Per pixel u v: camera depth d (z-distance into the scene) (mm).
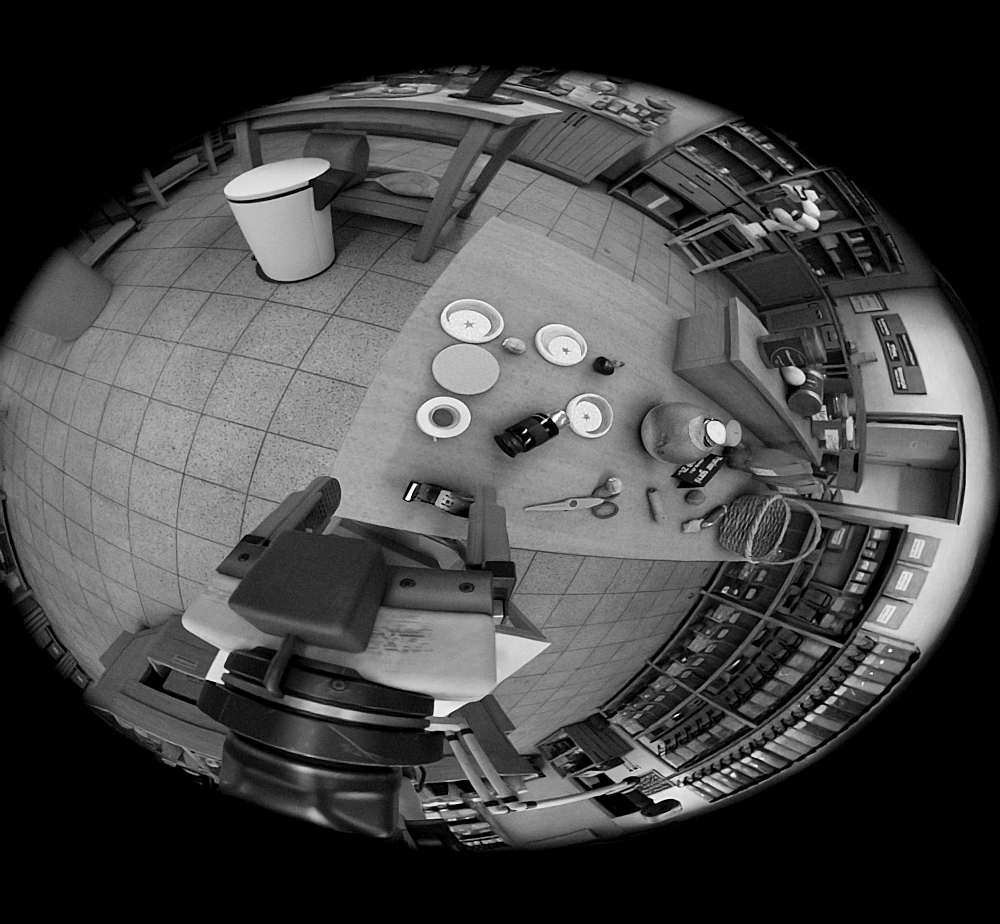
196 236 528
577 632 1472
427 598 77
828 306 1221
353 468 302
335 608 50
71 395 434
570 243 1181
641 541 460
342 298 894
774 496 481
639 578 1573
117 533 616
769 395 364
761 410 440
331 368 928
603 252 1257
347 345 934
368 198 607
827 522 1218
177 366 700
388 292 948
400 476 319
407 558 771
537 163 962
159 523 721
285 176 249
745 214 844
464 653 59
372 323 951
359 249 866
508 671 421
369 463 307
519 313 343
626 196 1202
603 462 409
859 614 690
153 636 505
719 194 761
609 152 655
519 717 1499
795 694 577
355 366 956
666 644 1942
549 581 1334
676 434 348
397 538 856
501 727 917
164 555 724
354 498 305
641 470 438
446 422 330
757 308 1989
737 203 771
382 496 315
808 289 1255
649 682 1629
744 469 554
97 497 567
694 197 920
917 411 661
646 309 418
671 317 442
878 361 986
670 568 1677
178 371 706
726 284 1753
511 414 355
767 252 1176
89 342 427
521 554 1260
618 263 1298
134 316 535
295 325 853
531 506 377
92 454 548
